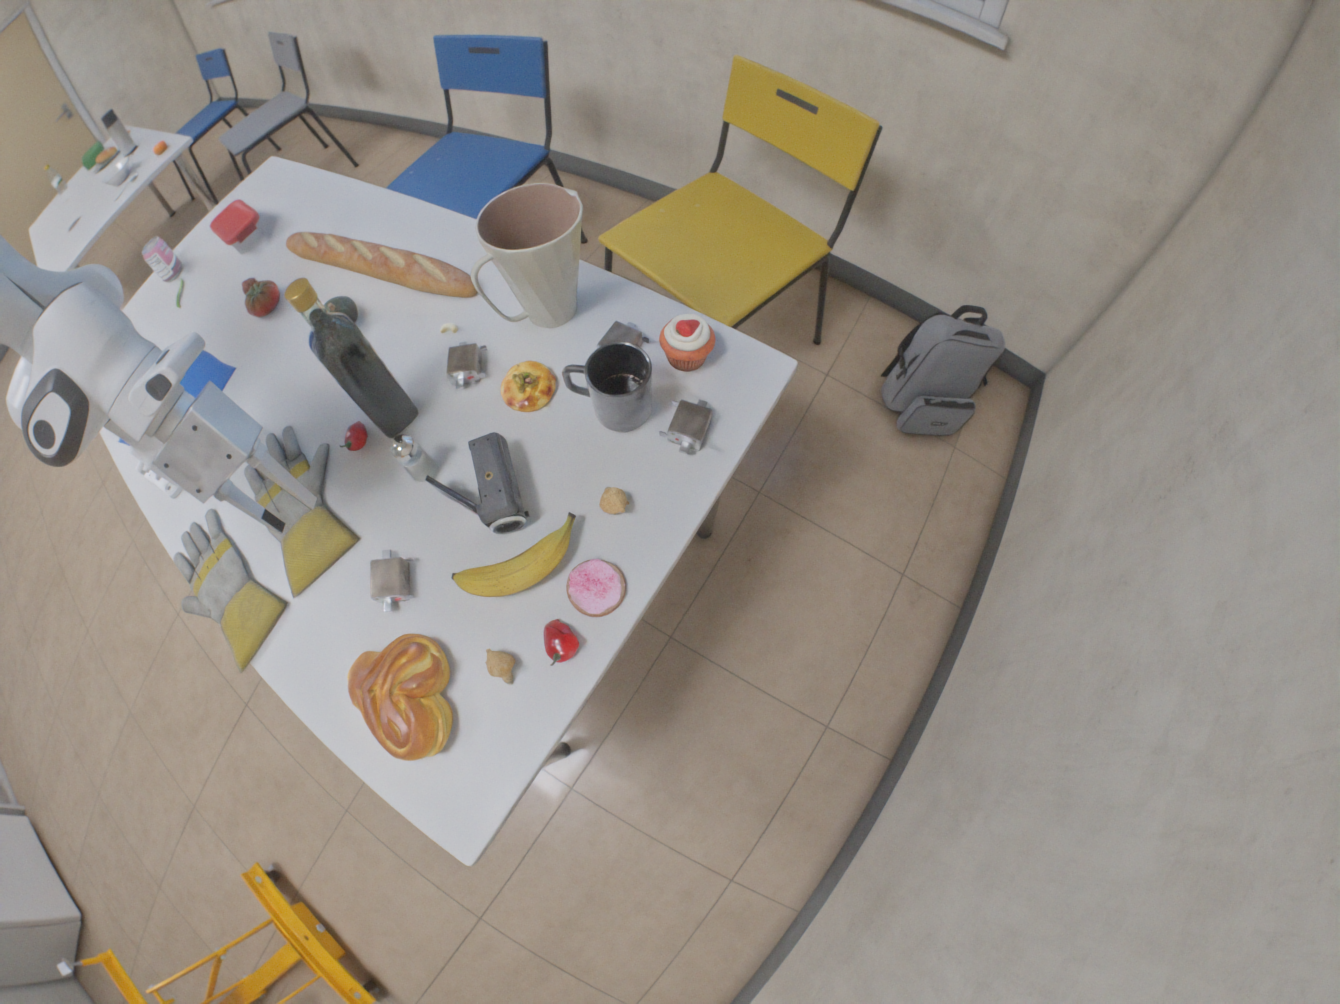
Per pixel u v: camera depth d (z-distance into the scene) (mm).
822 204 1547
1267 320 475
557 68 1542
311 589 649
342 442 731
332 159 2173
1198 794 333
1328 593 263
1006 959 433
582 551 673
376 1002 918
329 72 2008
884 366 1646
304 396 764
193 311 857
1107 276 1122
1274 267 459
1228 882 220
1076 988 300
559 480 708
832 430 1558
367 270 831
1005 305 1440
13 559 1346
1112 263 1082
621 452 723
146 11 1524
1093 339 1225
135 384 344
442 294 823
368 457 722
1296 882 140
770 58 1188
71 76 1315
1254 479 451
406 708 550
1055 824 541
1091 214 1020
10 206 1421
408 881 1084
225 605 618
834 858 1126
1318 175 310
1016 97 907
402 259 805
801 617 1360
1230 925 182
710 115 1462
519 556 641
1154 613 581
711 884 1109
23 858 675
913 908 706
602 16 1279
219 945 907
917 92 1057
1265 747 273
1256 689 324
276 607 624
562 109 1713
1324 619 258
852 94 1165
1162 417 755
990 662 1033
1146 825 382
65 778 1025
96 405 328
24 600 1279
